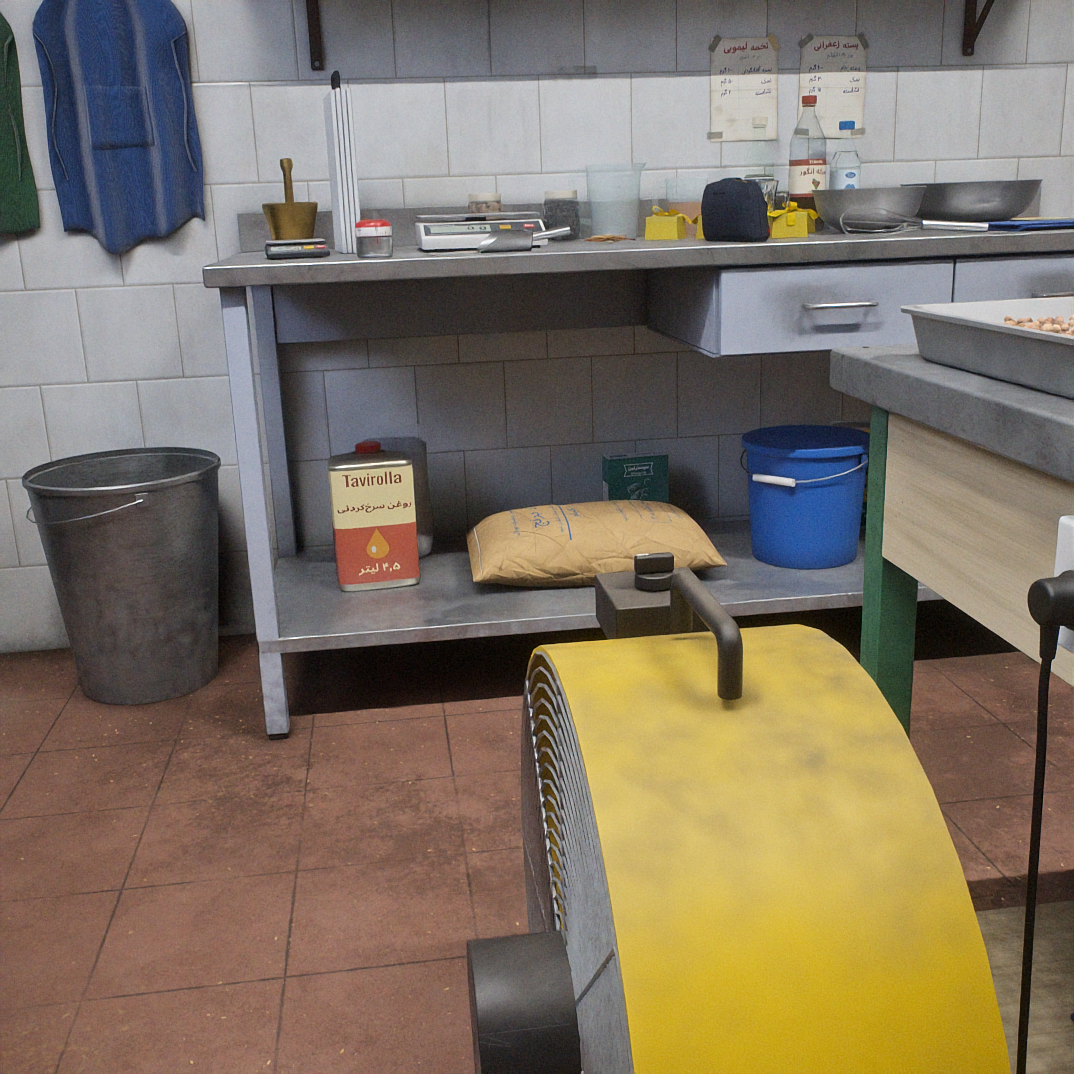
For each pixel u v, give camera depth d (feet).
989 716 7.071
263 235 8.097
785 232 7.165
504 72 8.087
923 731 6.907
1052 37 8.540
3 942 5.207
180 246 8.098
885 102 8.499
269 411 8.241
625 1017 2.002
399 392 8.573
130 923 5.313
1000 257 6.850
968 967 2.069
